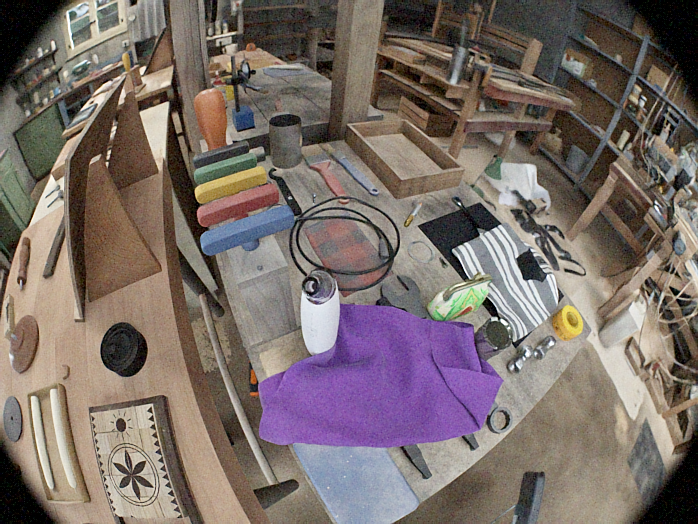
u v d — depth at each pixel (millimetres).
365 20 468
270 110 798
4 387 199
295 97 877
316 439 267
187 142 1848
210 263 1268
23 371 240
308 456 261
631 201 1912
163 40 998
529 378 369
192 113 570
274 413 308
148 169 568
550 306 445
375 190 589
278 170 614
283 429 289
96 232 298
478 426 308
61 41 1105
